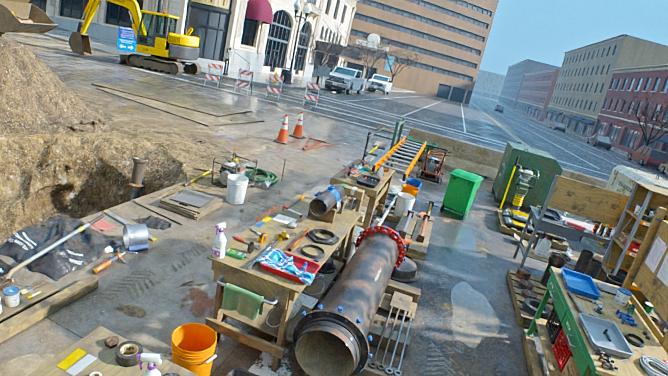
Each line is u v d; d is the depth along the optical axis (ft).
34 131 22.496
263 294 9.097
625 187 26.442
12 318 8.804
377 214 21.807
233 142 30.014
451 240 20.711
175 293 11.864
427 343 12.207
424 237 17.792
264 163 26.593
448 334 12.867
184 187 19.769
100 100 34.247
